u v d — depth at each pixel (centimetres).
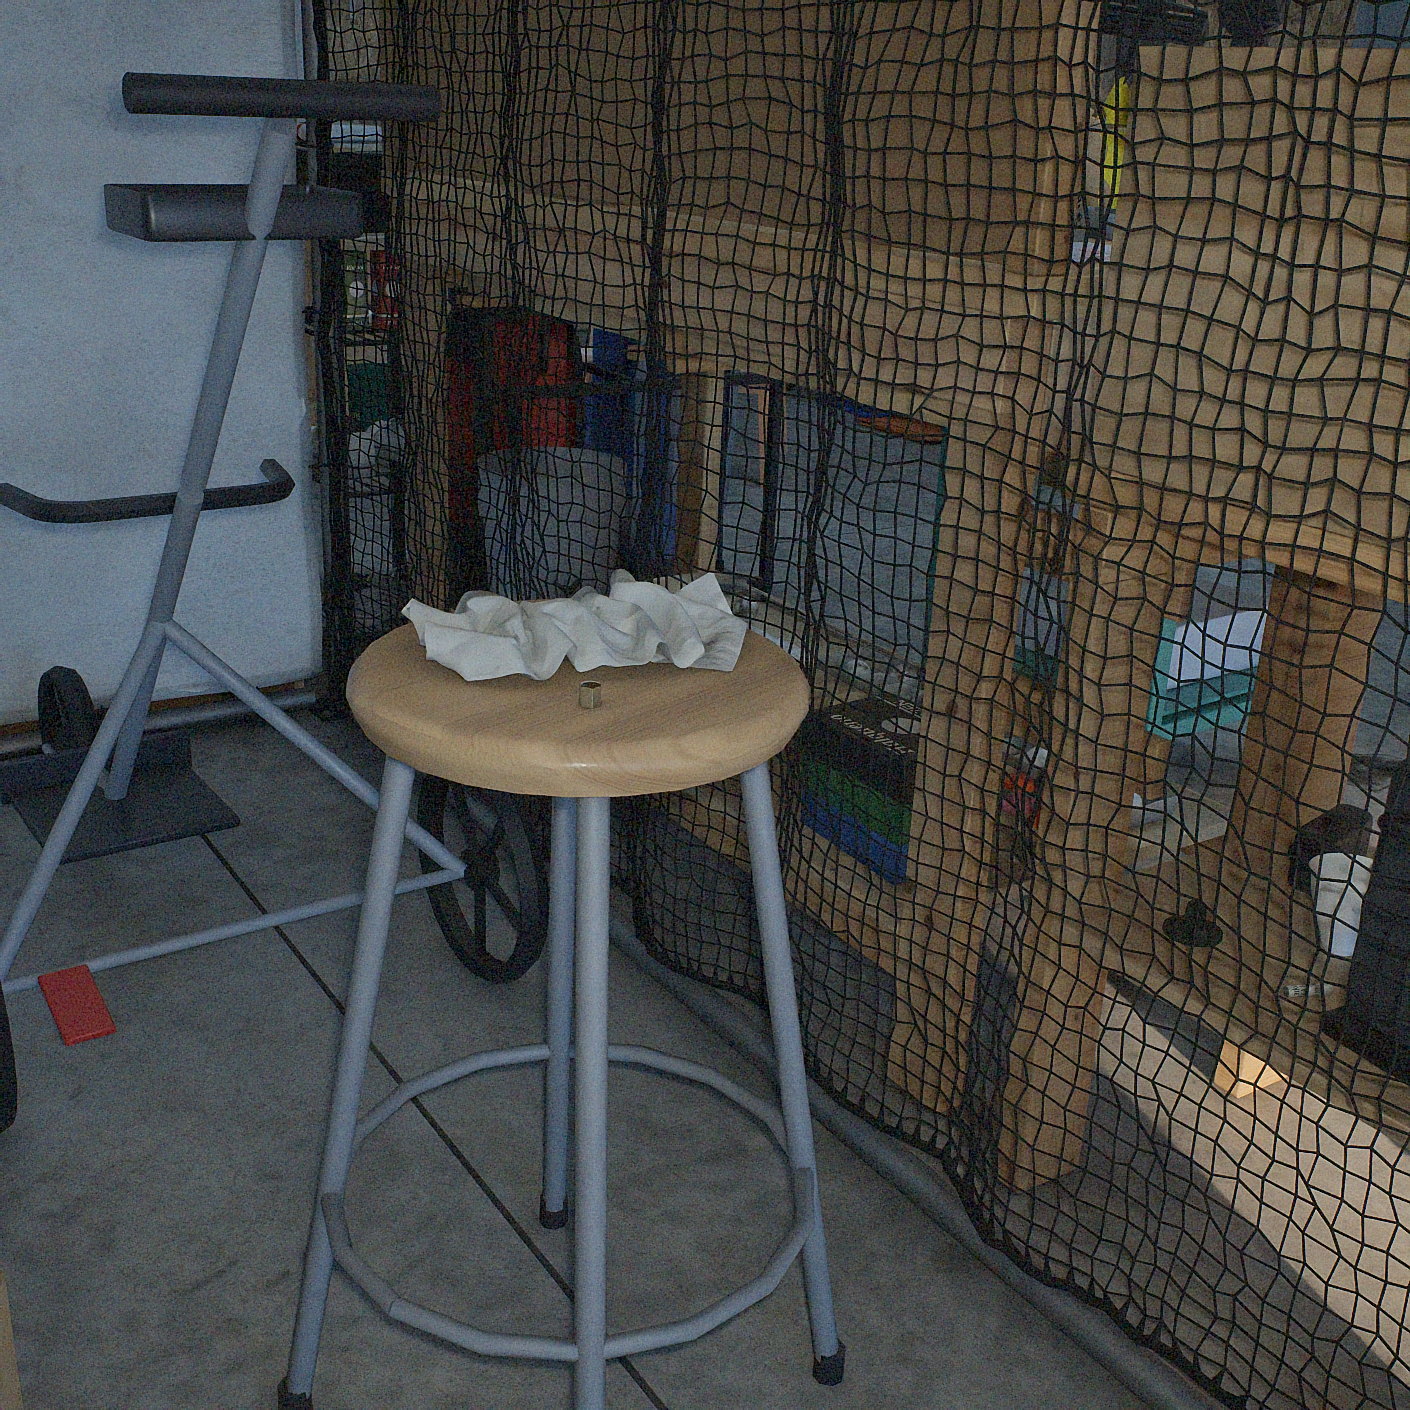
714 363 207.8
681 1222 159.1
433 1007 193.8
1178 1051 192.0
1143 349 133.9
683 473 301.0
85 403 243.3
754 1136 172.7
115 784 213.9
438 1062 183.0
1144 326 133.4
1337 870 152.2
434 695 106.8
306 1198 159.9
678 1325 114.0
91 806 214.8
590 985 106.1
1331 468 120.8
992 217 146.7
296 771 257.2
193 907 214.2
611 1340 112.4
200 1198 159.2
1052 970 156.2
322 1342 141.9
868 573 378.6
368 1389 137.0
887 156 157.2
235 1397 135.5
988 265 150.7
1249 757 201.6
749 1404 137.4
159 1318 143.7
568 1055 146.9
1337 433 119.8
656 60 187.9
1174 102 127.3
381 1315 145.3
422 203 246.1
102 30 229.9
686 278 189.0
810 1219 125.5
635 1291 149.7
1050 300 144.2
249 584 267.3
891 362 160.8
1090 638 144.2
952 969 171.3
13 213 231.6
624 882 209.2
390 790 114.7
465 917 214.9
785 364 190.4
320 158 241.2
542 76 210.5
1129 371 135.5
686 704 107.3
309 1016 190.7
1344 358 118.4
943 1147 159.3
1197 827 123.6
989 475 154.4
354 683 109.7
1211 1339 147.0
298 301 257.0
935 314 154.3
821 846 194.0
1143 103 129.9
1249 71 109.3
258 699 188.7
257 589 268.3
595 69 199.3
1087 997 160.8
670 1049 187.6
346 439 276.8
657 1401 138.0
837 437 527.3
